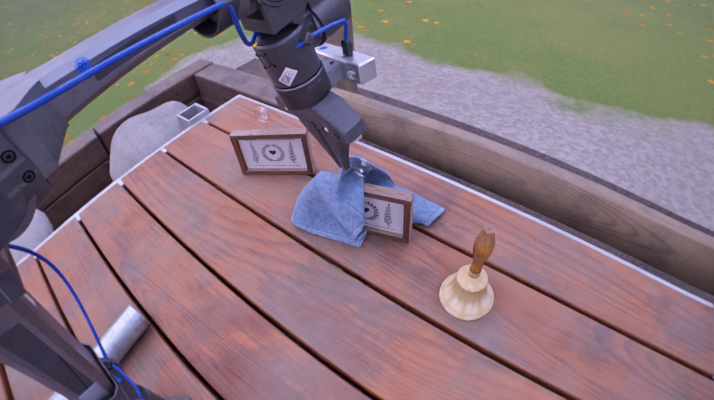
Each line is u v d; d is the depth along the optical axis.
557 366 0.442
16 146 0.159
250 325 0.525
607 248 1.176
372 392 0.450
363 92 1.977
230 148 0.824
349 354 0.486
